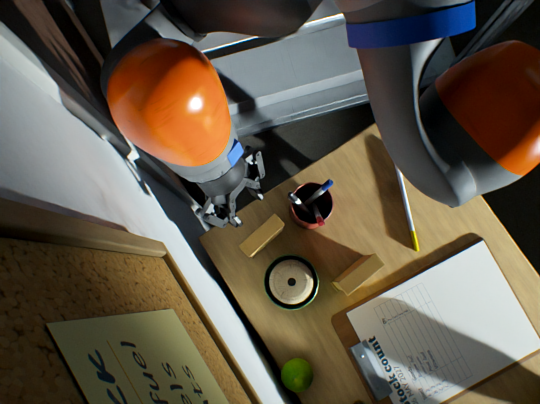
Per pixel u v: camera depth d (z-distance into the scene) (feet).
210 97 1.835
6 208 0.662
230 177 2.339
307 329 3.038
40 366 0.550
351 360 3.002
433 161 1.588
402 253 3.101
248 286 3.076
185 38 2.128
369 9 1.429
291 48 5.405
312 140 6.103
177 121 1.786
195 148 1.950
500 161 1.577
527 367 3.002
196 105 1.798
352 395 2.983
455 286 3.058
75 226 0.888
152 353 0.920
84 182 1.492
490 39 4.819
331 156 3.190
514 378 2.993
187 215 3.999
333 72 5.365
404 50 1.448
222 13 1.930
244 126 5.625
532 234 5.931
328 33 5.428
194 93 1.772
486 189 1.682
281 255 2.938
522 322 3.026
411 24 1.391
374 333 3.020
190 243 3.055
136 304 1.026
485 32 4.829
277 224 2.749
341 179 3.169
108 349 0.742
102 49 6.279
